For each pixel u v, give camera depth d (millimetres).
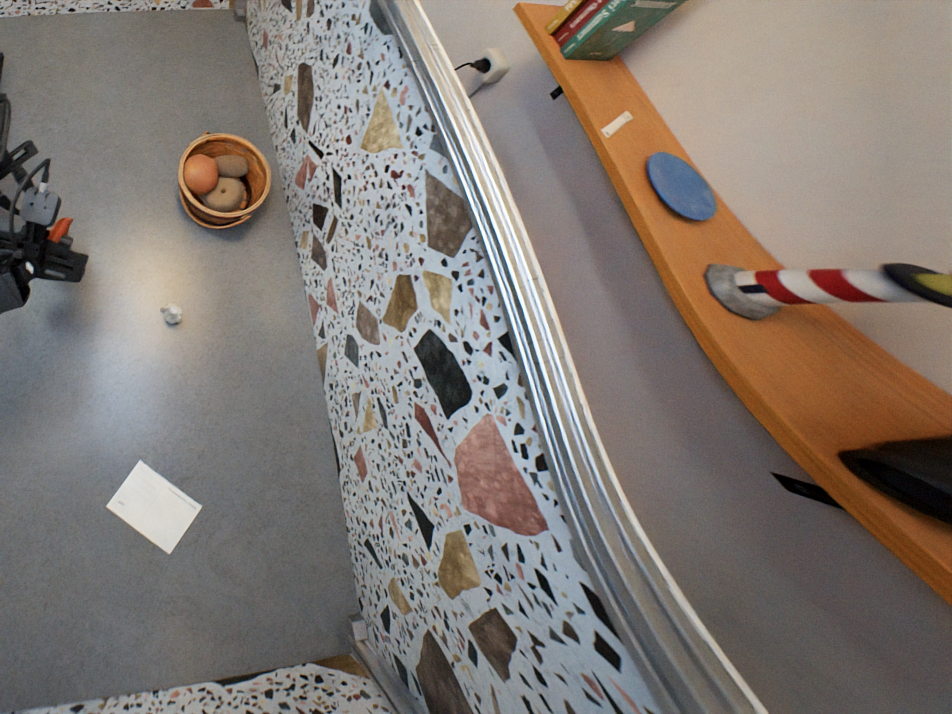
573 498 280
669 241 493
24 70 1208
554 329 329
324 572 689
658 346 615
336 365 797
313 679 581
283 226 1026
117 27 1302
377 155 637
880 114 429
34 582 663
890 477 366
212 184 927
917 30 416
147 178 1068
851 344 439
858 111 438
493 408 399
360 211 697
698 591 589
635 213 522
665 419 604
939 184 412
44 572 672
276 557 702
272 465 783
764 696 562
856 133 439
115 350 876
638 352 647
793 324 445
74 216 1012
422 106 522
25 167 1065
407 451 553
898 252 428
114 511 731
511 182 967
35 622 631
